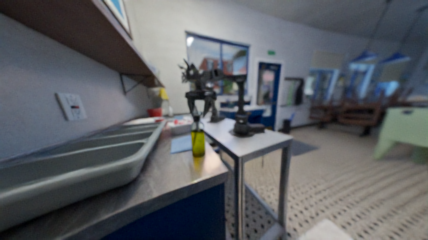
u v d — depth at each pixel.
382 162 1.679
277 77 2.694
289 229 0.828
